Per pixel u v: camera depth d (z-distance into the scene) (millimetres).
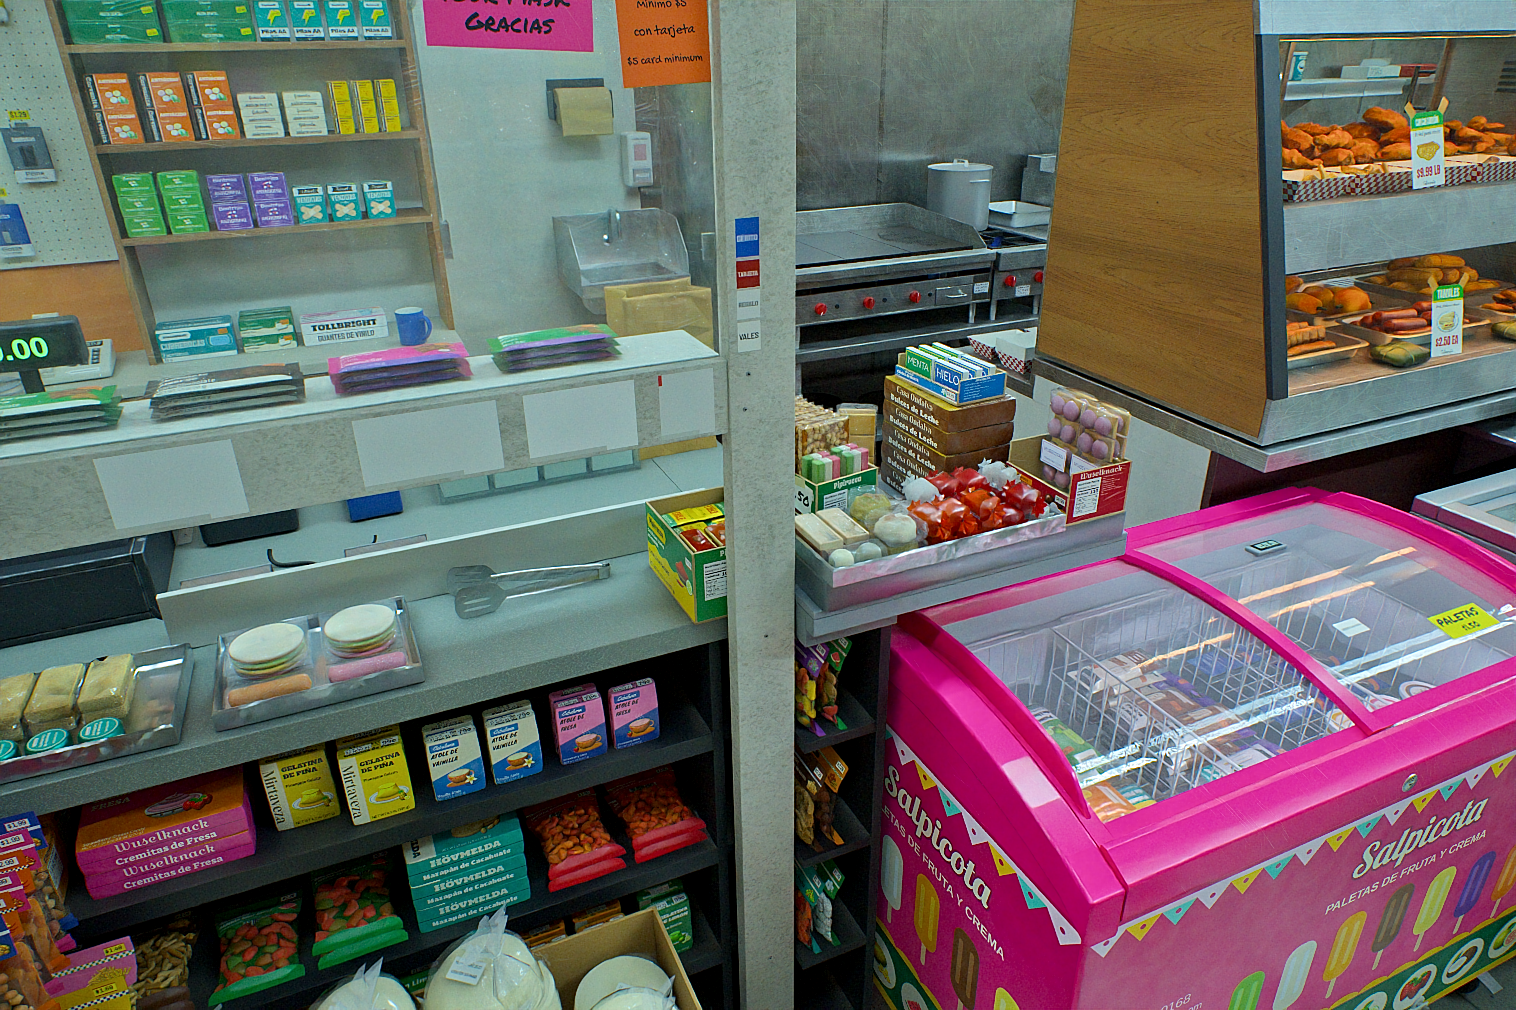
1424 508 1963
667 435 1199
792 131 1112
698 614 1366
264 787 1392
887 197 4516
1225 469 2005
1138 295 2096
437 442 1085
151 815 1232
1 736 1144
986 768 1325
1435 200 1951
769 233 1148
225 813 1239
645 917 1441
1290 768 1339
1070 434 1501
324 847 1282
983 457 1560
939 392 1542
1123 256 2113
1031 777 1288
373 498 1672
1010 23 4433
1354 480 2205
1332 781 1332
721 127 1080
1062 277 2298
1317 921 1450
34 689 1187
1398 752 1383
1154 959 1289
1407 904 1564
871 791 1572
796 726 1500
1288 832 1299
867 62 4225
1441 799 1464
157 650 1282
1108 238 2143
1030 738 1339
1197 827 1252
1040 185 4607
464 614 1388
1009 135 4656
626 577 1495
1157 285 2043
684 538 1376
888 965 1760
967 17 4335
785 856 1576
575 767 1422
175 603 1302
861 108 4295
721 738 1498
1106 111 2080
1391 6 1843
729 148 1089
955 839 1448
